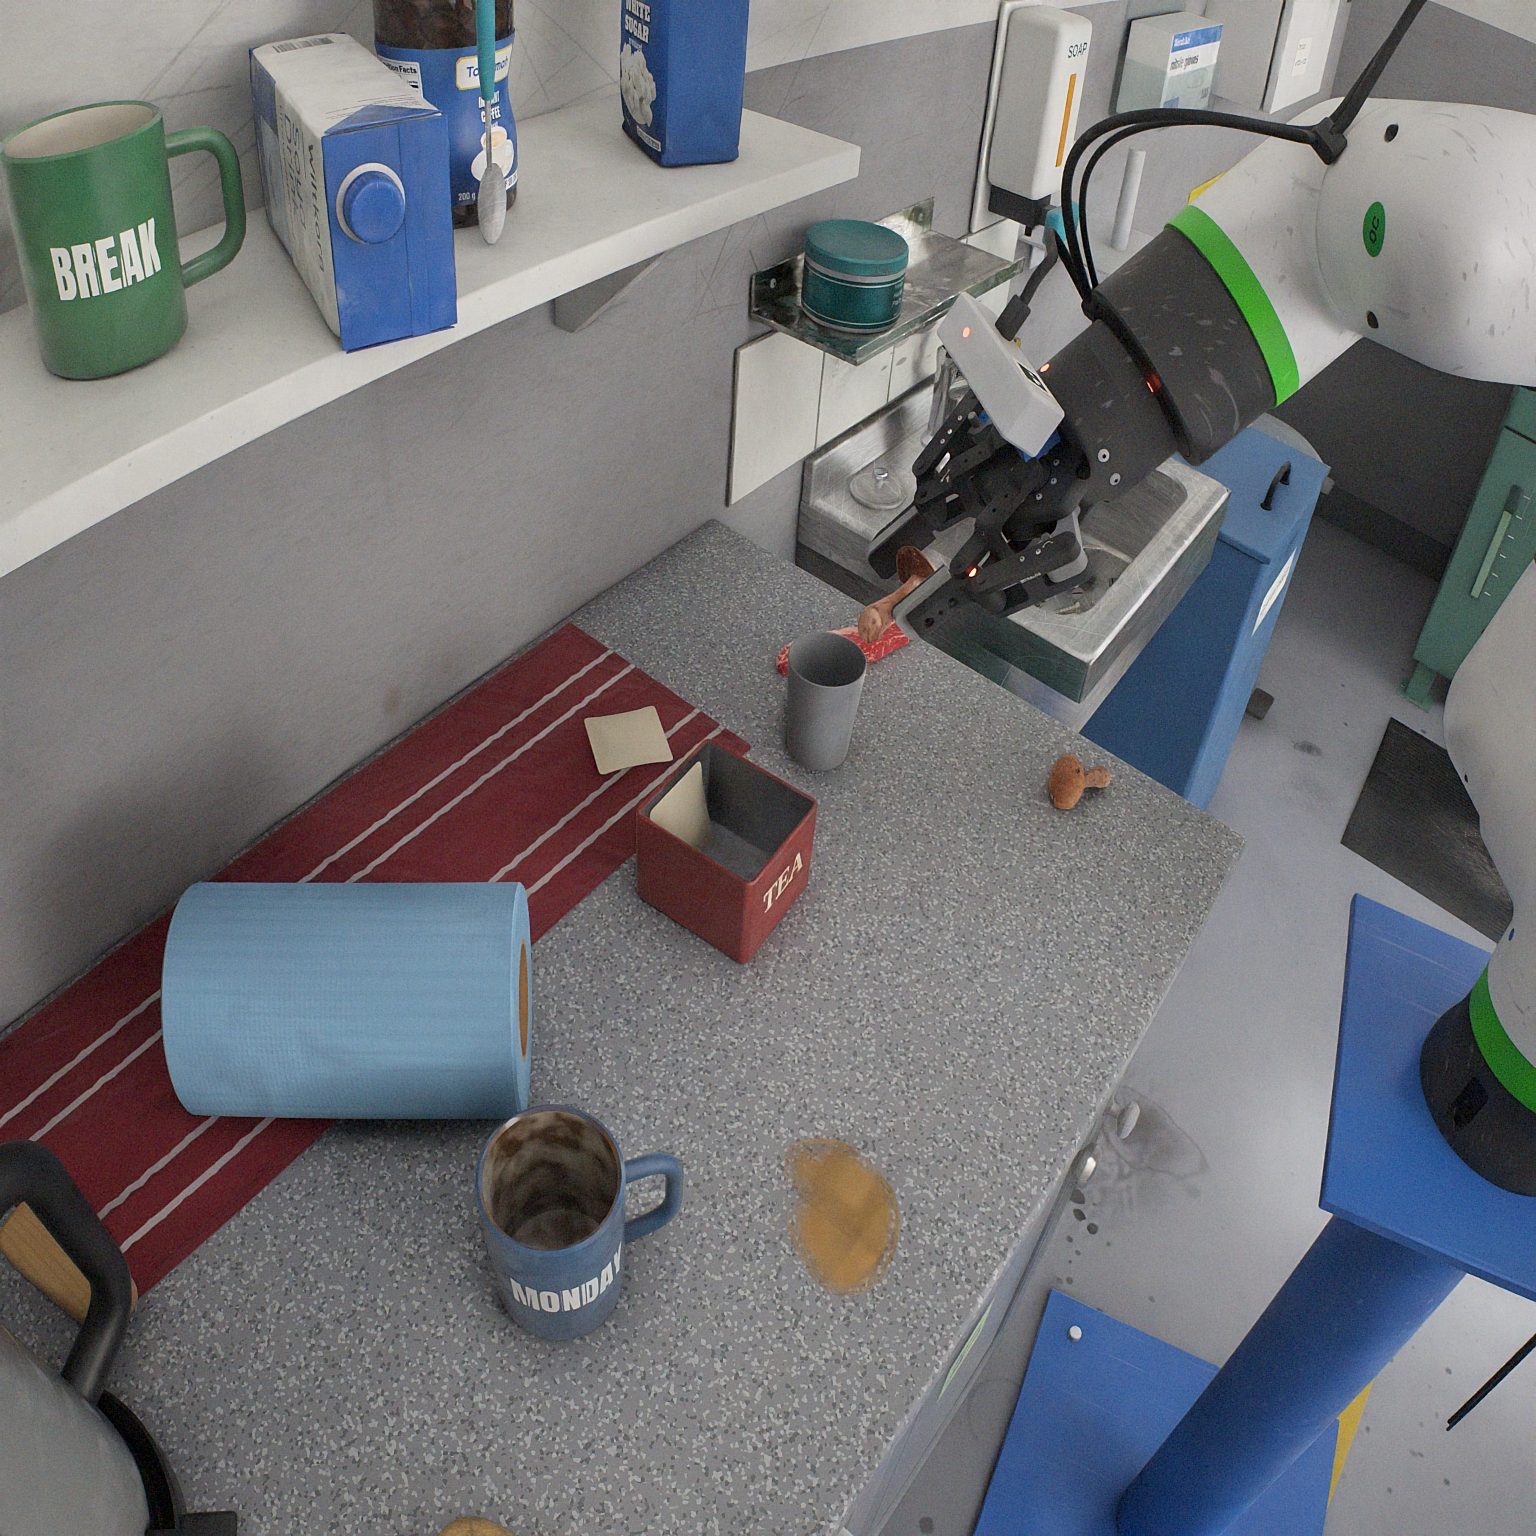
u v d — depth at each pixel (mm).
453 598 936
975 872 890
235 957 626
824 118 1067
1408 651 2798
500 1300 635
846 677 953
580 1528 554
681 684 1012
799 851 821
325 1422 575
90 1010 732
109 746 713
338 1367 597
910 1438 953
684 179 705
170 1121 685
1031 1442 1451
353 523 817
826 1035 779
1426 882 2229
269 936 635
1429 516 2994
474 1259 651
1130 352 570
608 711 979
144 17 536
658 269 972
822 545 1336
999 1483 1412
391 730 937
